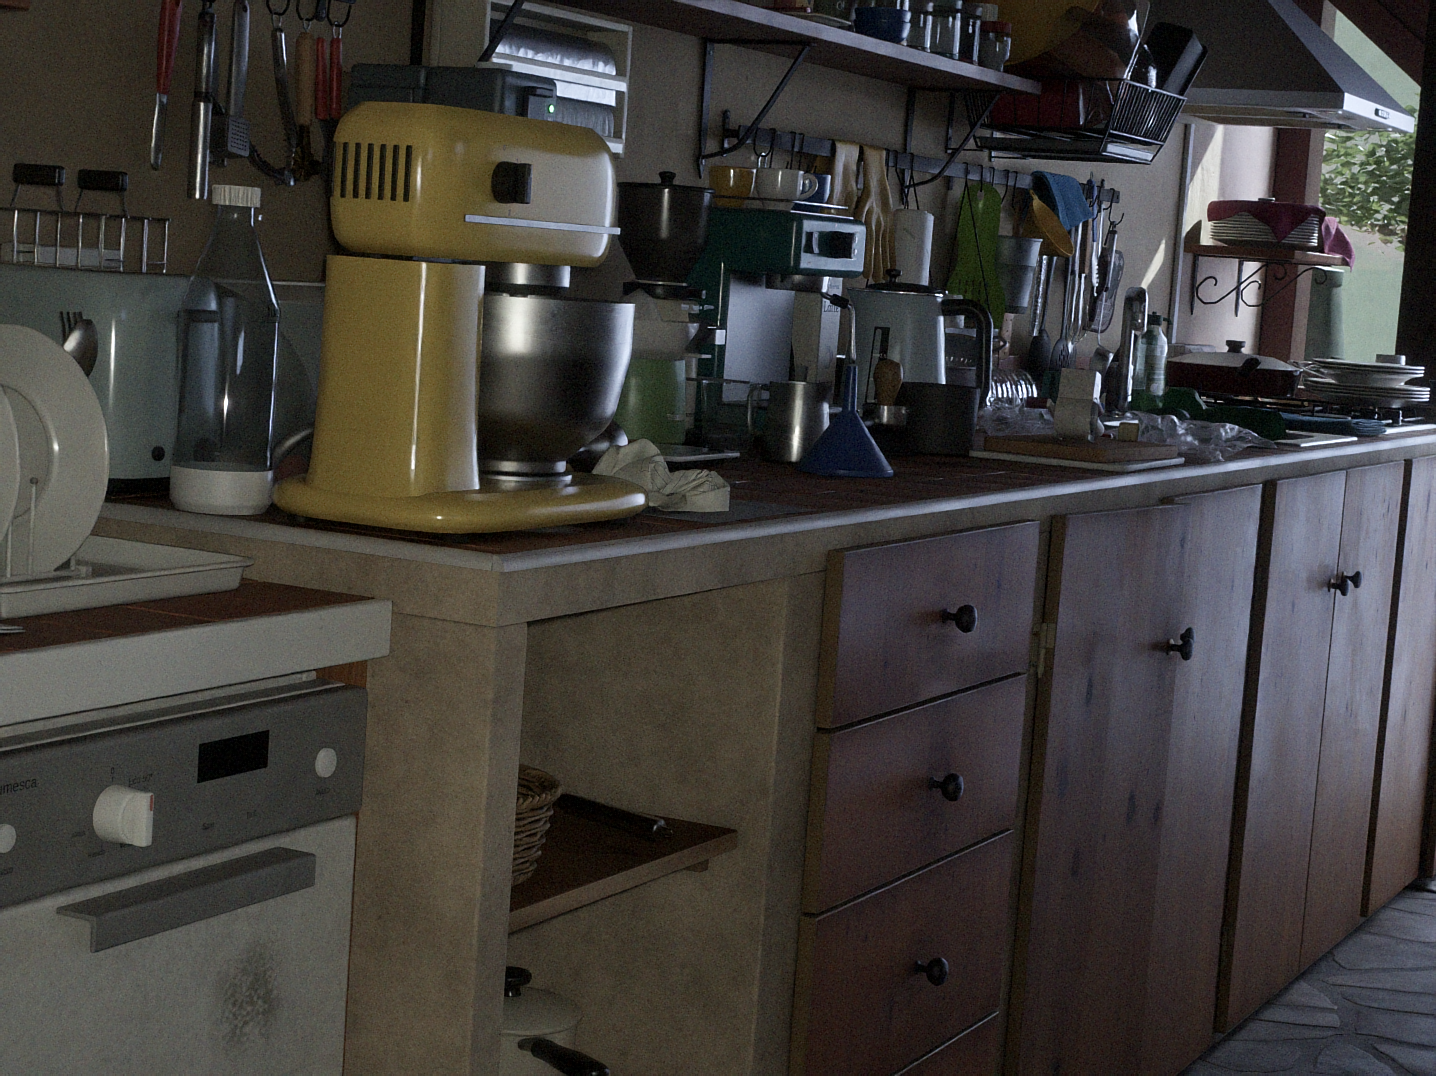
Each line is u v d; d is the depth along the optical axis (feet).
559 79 10.393
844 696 8.383
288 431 8.072
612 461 8.109
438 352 6.737
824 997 8.510
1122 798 10.993
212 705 6.094
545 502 6.983
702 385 11.093
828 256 11.125
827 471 9.828
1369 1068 13.037
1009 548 9.587
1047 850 10.335
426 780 6.670
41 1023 5.555
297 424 8.055
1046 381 15.270
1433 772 18.263
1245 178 20.063
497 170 6.828
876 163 13.497
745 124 12.464
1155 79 14.868
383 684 6.713
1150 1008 11.902
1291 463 13.321
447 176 6.687
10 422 5.884
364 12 9.622
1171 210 18.508
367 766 6.752
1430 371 18.788
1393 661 15.724
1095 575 10.443
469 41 9.930
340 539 6.752
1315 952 14.735
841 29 11.758
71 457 6.173
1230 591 12.323
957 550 9.124
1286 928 14.058
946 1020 9.547
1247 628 12.668
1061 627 10.197
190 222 8.862
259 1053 6.276
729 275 11.041
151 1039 5.897
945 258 14.880
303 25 9.033
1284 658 13.374
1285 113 16.752
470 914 6.633
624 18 11.243
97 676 5.582
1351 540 14.403
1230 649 12.437
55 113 8.217
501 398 7.130
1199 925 12.490
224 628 5.958
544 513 6.965
